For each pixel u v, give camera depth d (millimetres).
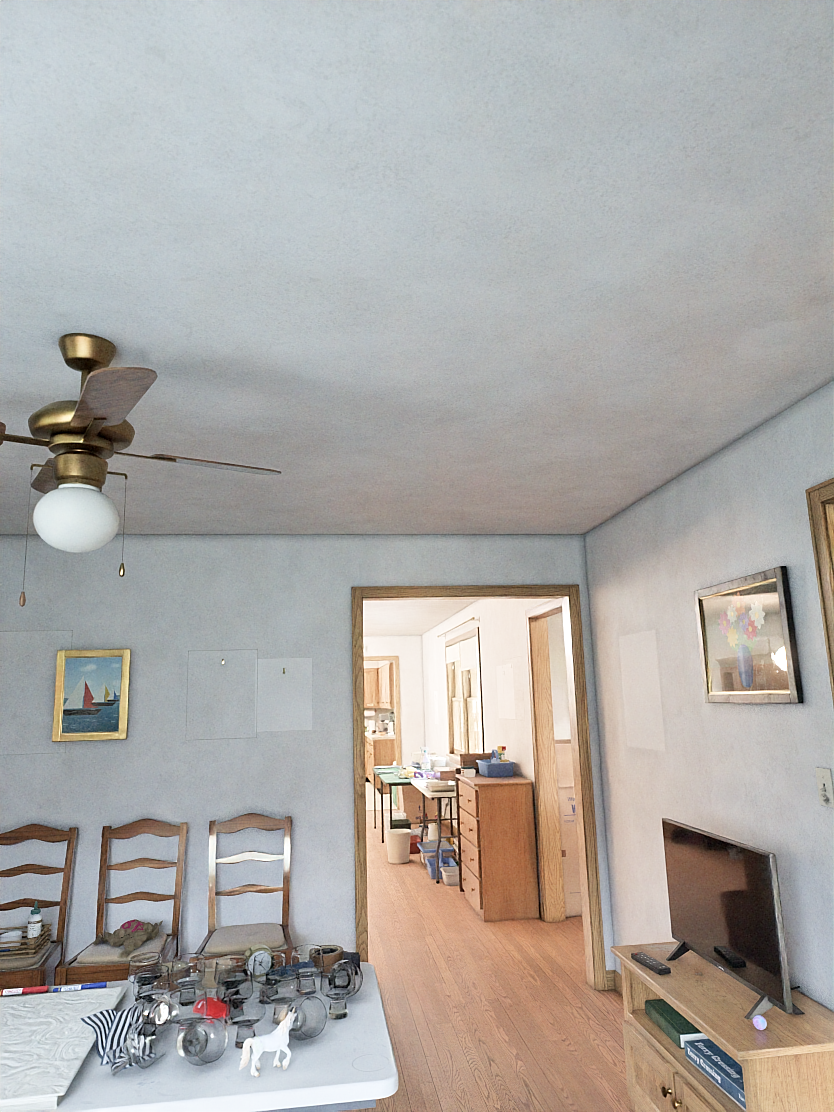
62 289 1682
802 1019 2251
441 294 1751
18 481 3084
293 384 2222
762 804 2685
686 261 1646
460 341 1985
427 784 6564
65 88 1137
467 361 2105
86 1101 1551
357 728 4058
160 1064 1701
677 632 3310
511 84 1155
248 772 3953
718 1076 2306
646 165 1342
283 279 1669
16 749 3824
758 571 2705
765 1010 2273
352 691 4104
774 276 1717
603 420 2593
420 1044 3414
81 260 1575
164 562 4100
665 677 3425
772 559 2622
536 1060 3232
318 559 4217
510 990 4007
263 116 1203
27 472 2971
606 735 4120
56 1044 1767
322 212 1444
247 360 2058
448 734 8915
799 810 2480
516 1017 3669
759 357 2135
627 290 1758
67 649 3948
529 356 2085
